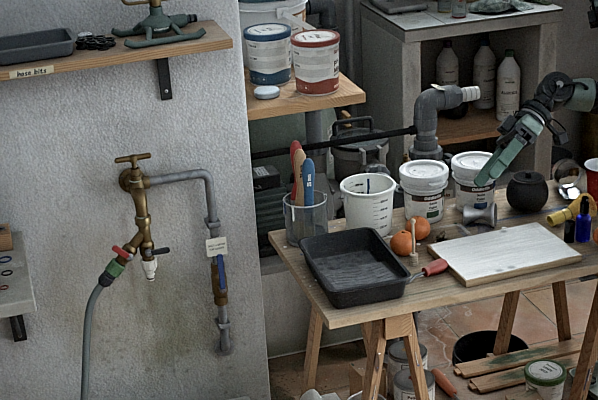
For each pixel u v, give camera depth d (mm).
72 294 2458
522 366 2738
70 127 2289
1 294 2085
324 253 2386
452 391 2636
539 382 2550
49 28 2187
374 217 2429
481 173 2243
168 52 2104
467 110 4014
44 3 2164
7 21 2158
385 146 3280
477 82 4077
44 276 2418
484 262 2291
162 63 2276
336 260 2368
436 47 4131
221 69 2336
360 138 2724
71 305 2468
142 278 2492
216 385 2679
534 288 3733
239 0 2710
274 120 3428
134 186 2289
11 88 2215
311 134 3241
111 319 2513
